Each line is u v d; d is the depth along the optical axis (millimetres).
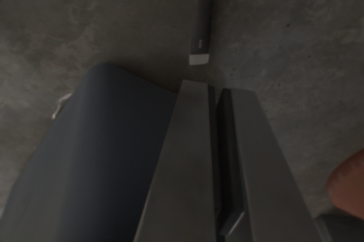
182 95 69
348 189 321
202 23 168
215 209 52
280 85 222
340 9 180
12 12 158
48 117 219
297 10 177
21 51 176
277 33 187
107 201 115
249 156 59
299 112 249
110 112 151
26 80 192
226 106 70
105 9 163
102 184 120
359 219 447
